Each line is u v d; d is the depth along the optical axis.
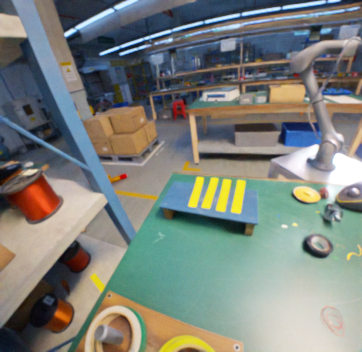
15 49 0.222
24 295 0.220
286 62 3.173
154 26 6.867
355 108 1.170
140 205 1.646
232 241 0.384
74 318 0.464
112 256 0.647
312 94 0.542
